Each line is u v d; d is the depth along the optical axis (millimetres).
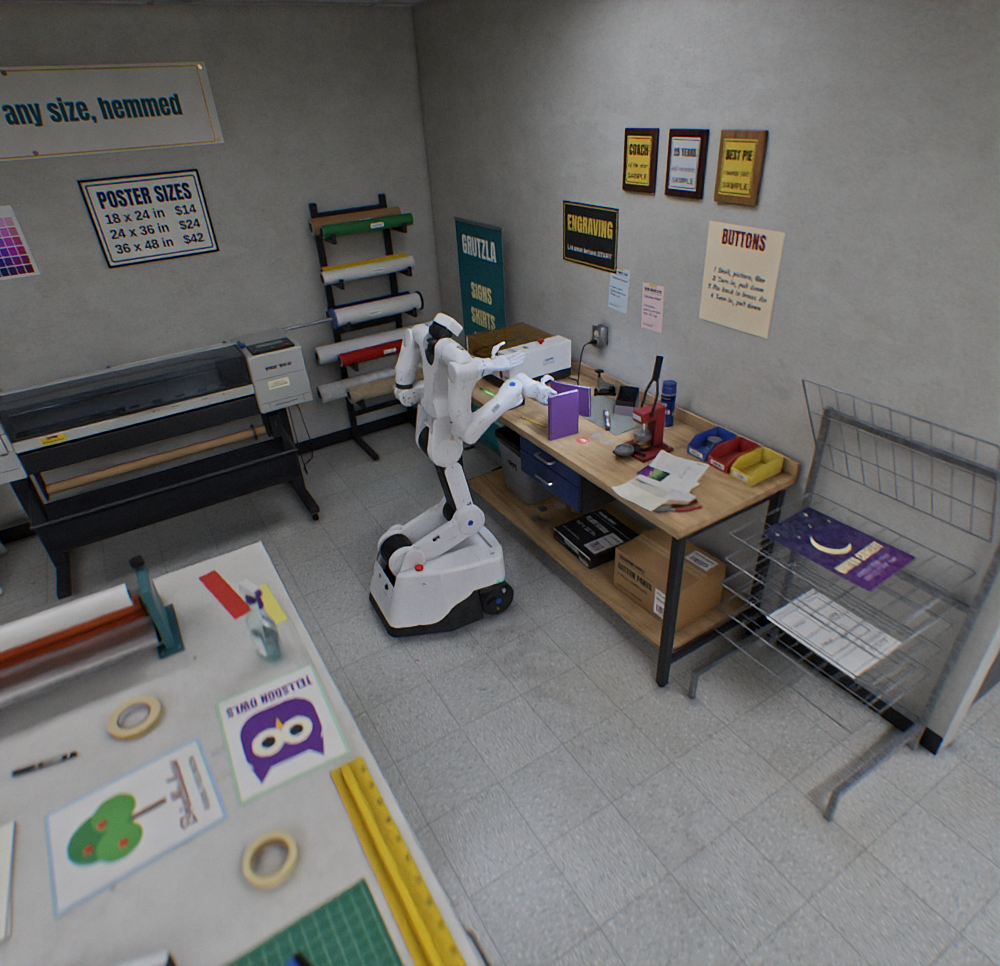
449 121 3986
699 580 2791
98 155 3452
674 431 2969
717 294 2655
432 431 2800
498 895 2121
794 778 2421
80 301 3694
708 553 3227
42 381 3766
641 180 2783
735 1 2189
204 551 3854
